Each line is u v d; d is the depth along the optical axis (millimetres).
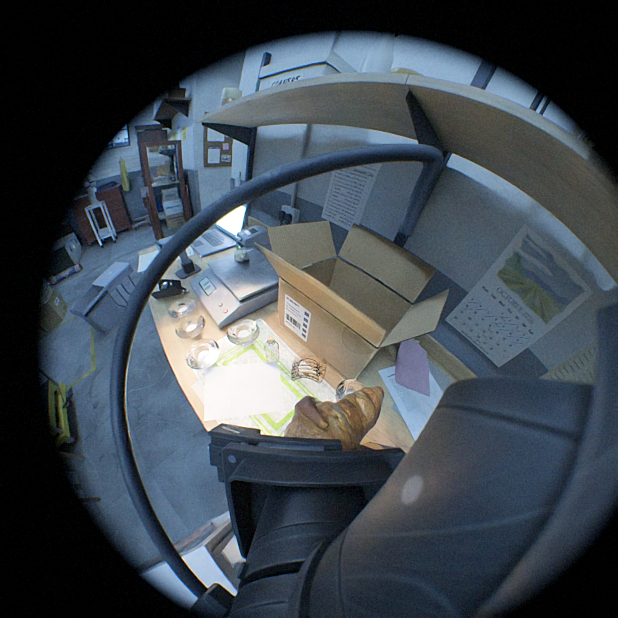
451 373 685
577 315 306
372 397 171
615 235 92
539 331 410
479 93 73
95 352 741
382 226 570
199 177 1220
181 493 618
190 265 551
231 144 1169
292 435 128
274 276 578
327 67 136
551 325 375
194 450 811
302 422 134
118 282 890
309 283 295
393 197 486
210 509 640
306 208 703
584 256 231
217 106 704
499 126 105
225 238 780
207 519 595
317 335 468
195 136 825
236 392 388
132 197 1585
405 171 412
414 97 127
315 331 463
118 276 872
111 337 887
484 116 103
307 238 463
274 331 543
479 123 123
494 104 74
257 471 63
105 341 838
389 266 519
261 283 536
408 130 264
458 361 640
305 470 71
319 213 683
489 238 391
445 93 94
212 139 974
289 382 455
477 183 323
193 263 563
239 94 290
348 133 405
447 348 675
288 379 459
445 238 471
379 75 103
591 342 295
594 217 111
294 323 503
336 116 293
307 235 461
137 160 1169
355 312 262
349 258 568
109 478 407
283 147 552
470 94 79
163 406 867
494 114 89
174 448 757
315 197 644
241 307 494
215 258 677
